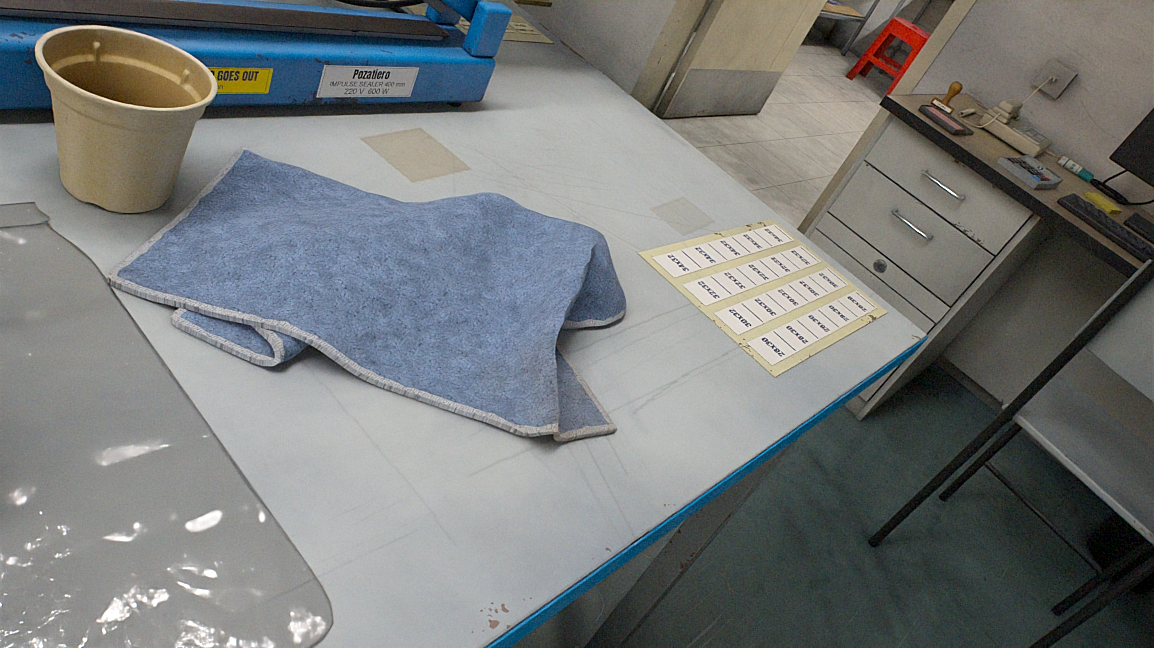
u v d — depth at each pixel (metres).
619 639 1.213
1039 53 2.408
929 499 2.149
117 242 0.493
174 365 0.443
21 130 0.532
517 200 0.738
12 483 0.359
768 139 3.869
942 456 2.344
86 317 0.442
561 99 0.963
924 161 2.025
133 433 0.402
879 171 2.108
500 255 0.612
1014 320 2.554
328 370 0.488
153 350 0.445
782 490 1.916
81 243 0.481
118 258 0.484
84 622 0.330
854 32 6.371
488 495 0.468
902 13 6.122
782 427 0.645
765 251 0.881
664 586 1.133
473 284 0.579
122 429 0.401
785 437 0.640
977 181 1.959
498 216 0.624
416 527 0.431
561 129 0.898
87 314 0.444
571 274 0.583
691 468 0.561
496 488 0.474
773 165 3.620
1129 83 2.289
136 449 0.396
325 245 0.521
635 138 0.969
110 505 0.370
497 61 0.967
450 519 0.444
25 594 0.328
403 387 0.497
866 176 2.123
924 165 2.027
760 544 1.745
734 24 3.333
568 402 0.551
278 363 0.467
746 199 0.973
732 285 0.787
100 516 0.364
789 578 1.705
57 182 0.510
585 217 0.768
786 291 0.828
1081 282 2.416
